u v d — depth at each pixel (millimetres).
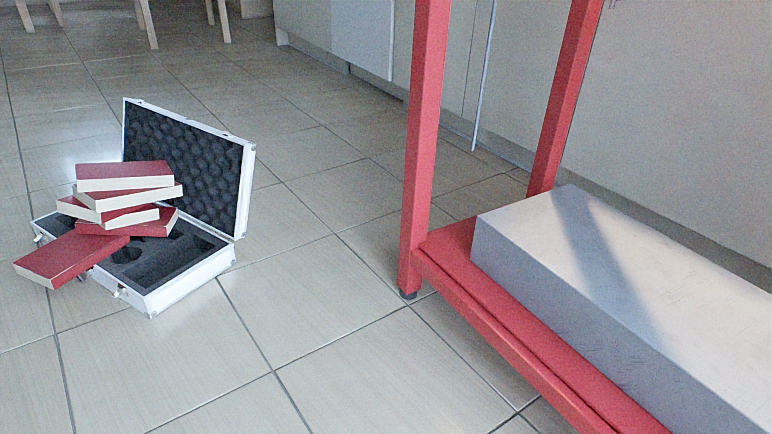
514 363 746
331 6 2034
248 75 2190
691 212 1083
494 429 781
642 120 1110
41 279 917
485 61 564
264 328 938
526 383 855
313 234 1200
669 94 1045
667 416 615
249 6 3100
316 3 2149
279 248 1148
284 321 955
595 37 1142
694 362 586
